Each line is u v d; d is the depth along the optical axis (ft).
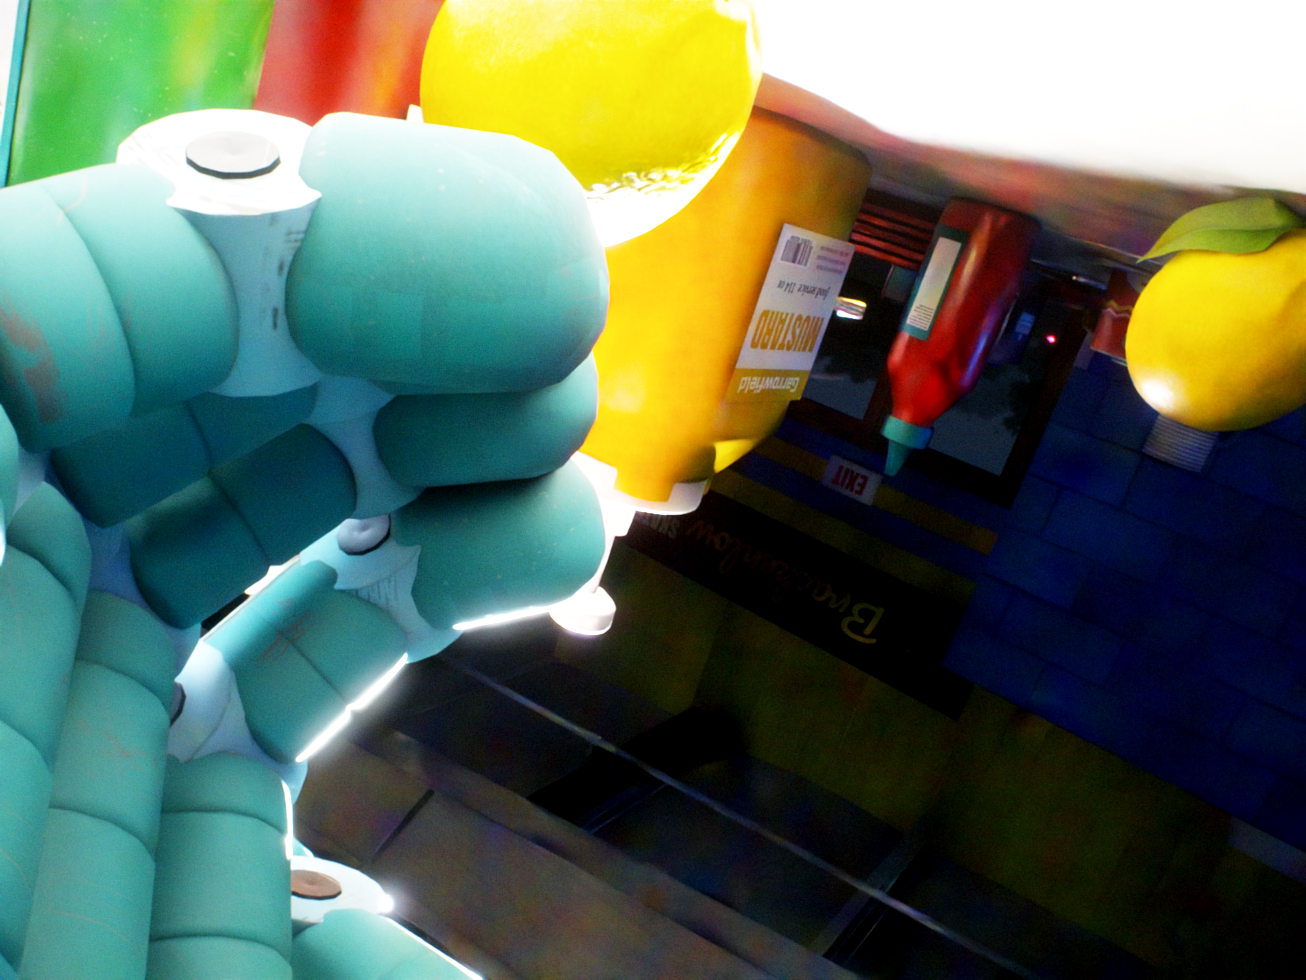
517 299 0.237
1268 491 11.066
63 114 0.705
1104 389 11.819
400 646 0.417
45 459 0.223
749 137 1.656
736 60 0.570
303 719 0.393
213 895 0.333
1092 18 0.556
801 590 21.152
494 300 0.236
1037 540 12.377
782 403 2.017
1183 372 0.997
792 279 1.813
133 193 0.211
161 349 0.215
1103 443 11.885
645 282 1.767
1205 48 0.538
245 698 0.382
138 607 0.329
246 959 0.327
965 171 1.625
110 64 0.702
